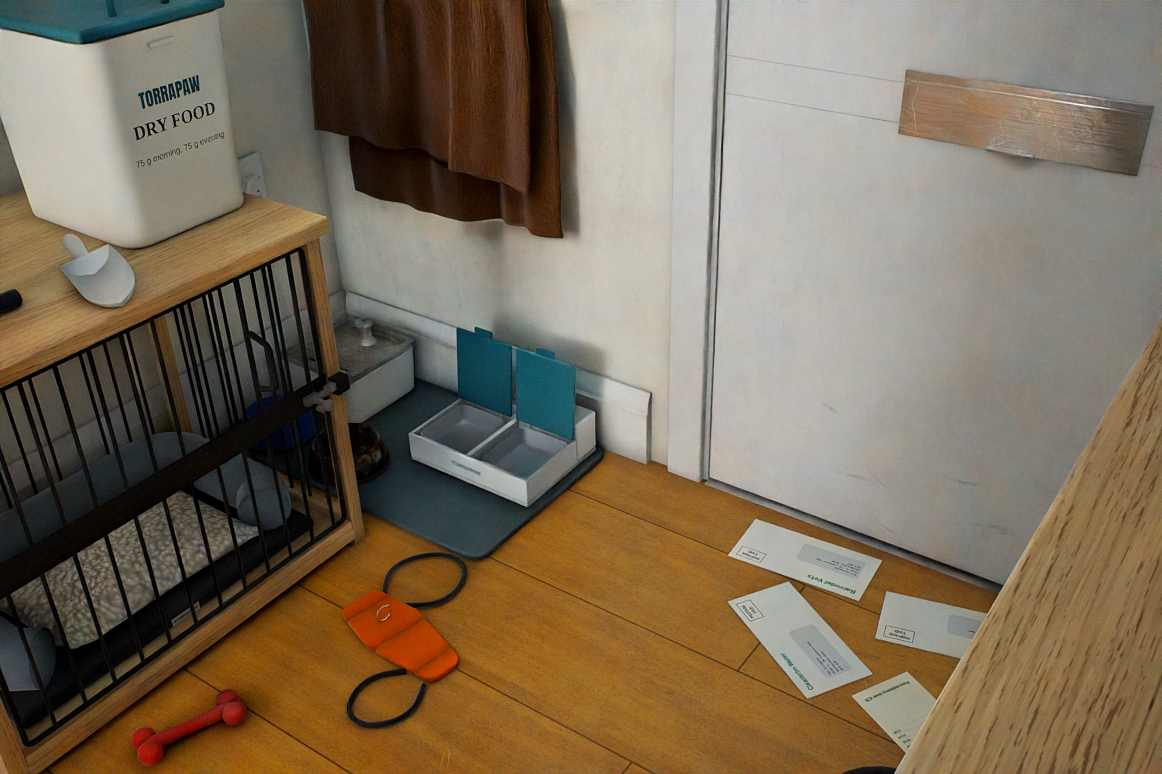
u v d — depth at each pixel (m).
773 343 1.847
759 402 1.916
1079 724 0.347
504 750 1.554
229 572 1.795
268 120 2.146
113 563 1.531
